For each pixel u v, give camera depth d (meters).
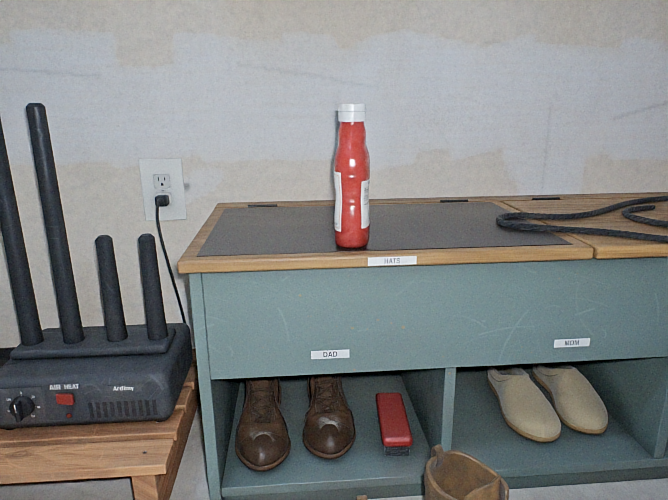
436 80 1.102
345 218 0.756
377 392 1.161
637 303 0.839
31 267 1.143
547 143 1.160
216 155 1.108
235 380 1.130
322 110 1.100
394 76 1.093
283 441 0.950
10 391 0.884
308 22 1.049
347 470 0.918
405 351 0.829
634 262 0.818
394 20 1.062
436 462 0.743
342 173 0.739
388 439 0.937
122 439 0.905
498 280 0.808
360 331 0.813
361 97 1.099
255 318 0.792
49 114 1.058
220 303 0.781
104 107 1.063
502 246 0.778
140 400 0.909
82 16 1.013
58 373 0.901
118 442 0.884
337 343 0.815
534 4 1.075
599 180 1.195
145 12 1.020
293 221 0.947
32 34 1.014
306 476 0.905
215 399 0.856
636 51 1.119
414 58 1.086
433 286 0.802
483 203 1.092
